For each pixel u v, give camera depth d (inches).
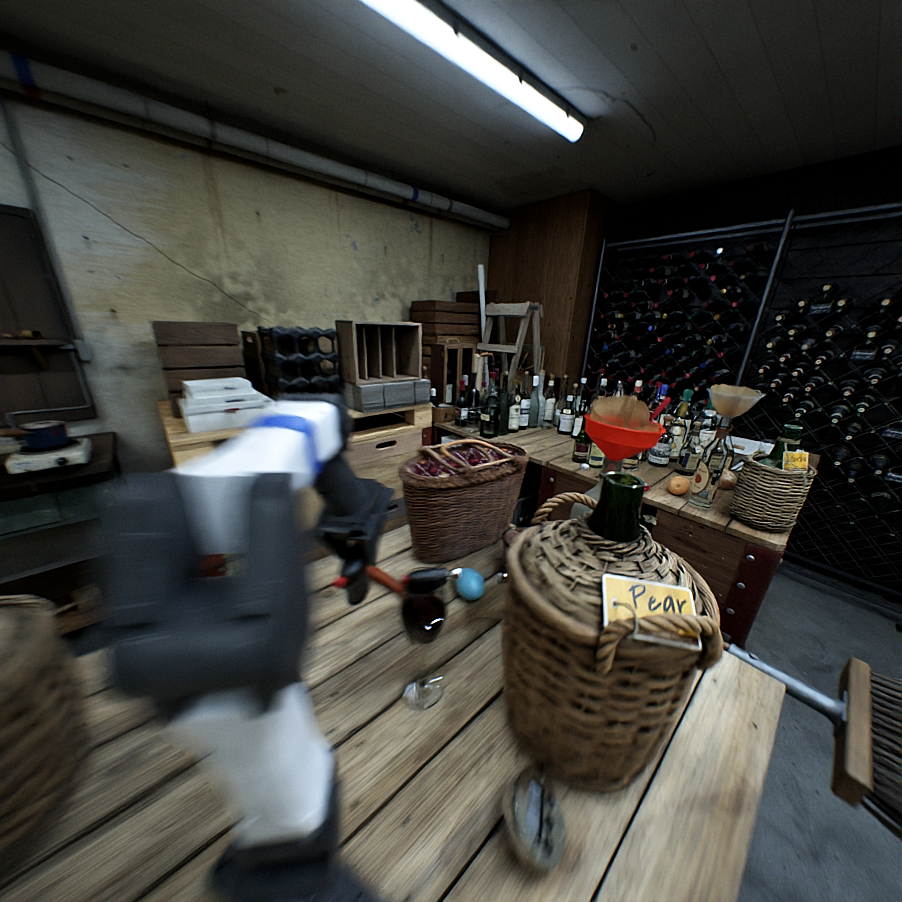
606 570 15.09
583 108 58.21
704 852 15.41
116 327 65.42
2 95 50.63
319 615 27.05
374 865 14.72
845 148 67.77
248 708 7.98
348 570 20.17
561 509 59.18
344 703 20.91
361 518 18.99
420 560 33.71
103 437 65.13
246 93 57.32
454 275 112.46
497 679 22.63
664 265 95.54
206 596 7.57
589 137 66.99
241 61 50.17
